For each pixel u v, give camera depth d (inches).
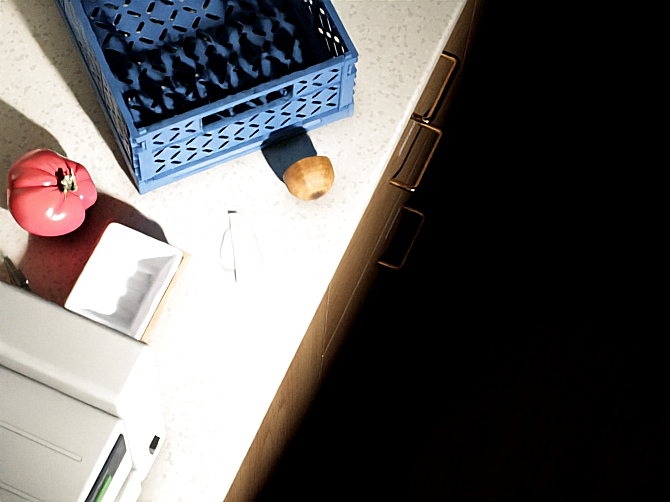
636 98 117.43
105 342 59.70
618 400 108.11
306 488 104.73
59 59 75.70
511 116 116.34
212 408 69.25
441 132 88.81
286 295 71.48
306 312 71.22
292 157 74.20
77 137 74.11
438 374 108.26
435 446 106.25
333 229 72.86
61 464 59.20
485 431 106.82
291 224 72.86
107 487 60.37
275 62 76.16
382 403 107.27
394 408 107.17
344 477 105.14
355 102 75.50
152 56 75.99
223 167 73.84
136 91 75.21
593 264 111.99
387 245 98.26
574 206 113.70
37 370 59.48
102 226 72.40
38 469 59.08
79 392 59.53
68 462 59.24
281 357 70.32
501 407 107.54
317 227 72.86
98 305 69.83
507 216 113.15
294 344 70.69
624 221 113.42
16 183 70.05
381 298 110.25
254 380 69.84
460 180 114.10
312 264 72.13
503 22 110.73
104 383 59.07
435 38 77.09
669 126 116.63
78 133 74.20
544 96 117.13
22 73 75.32
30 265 71.49
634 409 107.90
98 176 73.37
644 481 105.94
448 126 104.02
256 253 72.14
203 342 70.43
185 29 76.66
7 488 58.68
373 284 99.41
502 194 113.82
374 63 76.38
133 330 68.94
